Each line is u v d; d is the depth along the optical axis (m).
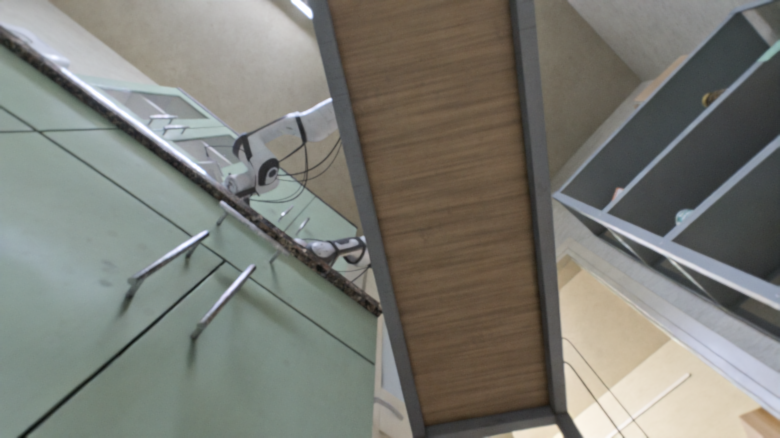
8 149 0.477
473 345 0.782
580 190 1.848
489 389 0.815
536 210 0.666
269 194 1.613
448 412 0.833
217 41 2.530
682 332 1.277
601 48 2.545
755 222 1.115
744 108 1.346
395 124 0.651
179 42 2.532
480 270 0.732
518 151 0.665
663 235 1.487
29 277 0.365
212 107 2.655
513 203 0.693
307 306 0.659
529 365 0.797
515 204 0.693
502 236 0.711
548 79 2.603
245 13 2.481
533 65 0.593
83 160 0.557
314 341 0.592
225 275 0.569
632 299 1.522
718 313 1.228
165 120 1.477
